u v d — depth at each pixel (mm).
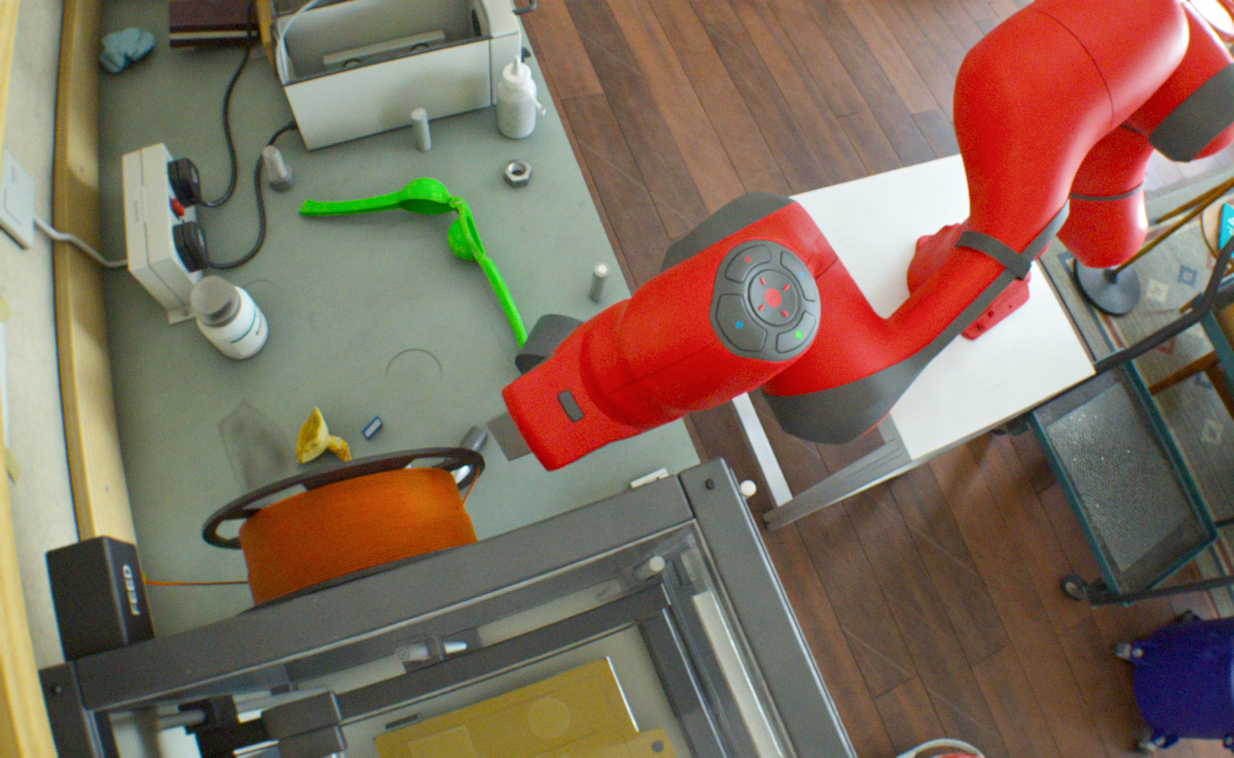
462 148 945
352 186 895
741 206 501
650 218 2001
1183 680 1468
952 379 1122
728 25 2356
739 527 370
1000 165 492
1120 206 804
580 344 503
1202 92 521
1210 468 1987
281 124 913
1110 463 1744
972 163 521
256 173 870
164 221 716
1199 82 524
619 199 2009
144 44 899
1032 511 1838
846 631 1635
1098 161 766
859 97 2325
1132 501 1710
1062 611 1735
